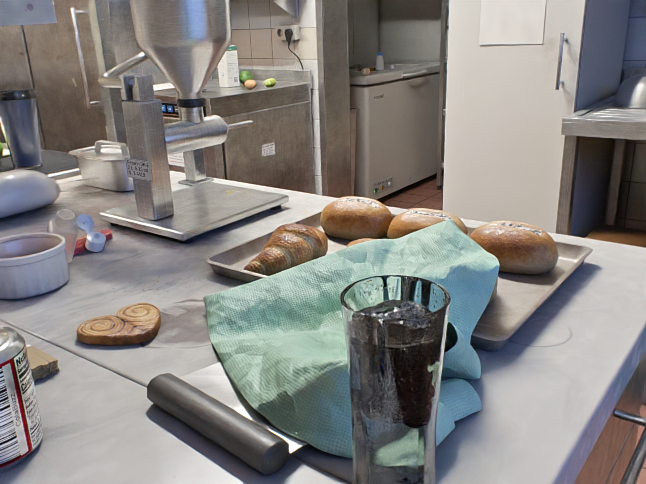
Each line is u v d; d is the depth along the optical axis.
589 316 0.671
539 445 0.476
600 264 0.806
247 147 2.950
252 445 0.452
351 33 4.796
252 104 2.932
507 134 2.173
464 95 2.225
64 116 3.399
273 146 3.094
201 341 0.645
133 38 3.238
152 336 0.653
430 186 4.745
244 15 3.415
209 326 0.663
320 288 0.676
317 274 0.692
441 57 4.351
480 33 2.128
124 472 0.463
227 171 2.874
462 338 0.523
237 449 0.460
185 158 1.275
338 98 3.333
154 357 0.619
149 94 0.925
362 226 0.896
